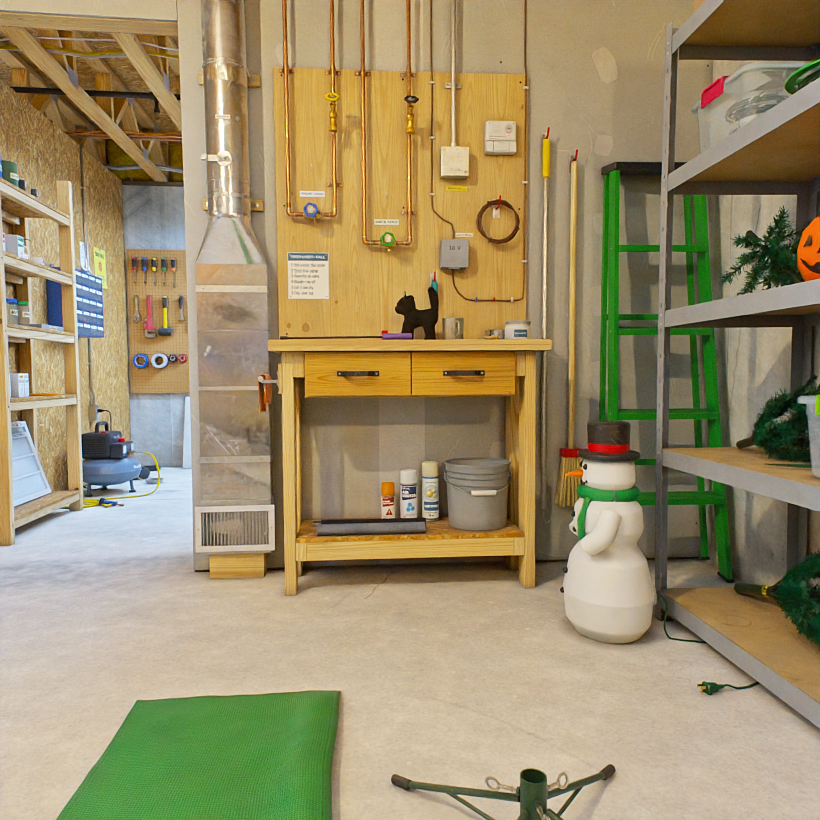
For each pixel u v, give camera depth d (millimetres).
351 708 1540
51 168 4200
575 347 2666
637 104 2633
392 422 2623
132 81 4473
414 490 2549
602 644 1896
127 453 4386
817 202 2044
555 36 2594
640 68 2626
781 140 1699
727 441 2547
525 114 2575
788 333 2193
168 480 4895
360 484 2627
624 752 1364
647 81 2631
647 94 2634
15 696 1627
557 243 2637
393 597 2294
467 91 2560
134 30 2551
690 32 1879
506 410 2633
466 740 1406
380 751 1367
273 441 2591
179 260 5501
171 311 5518
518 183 2594
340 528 2335
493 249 2601
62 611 2199
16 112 3791
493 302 2612
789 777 1290
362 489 2629
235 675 1714
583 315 2661
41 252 4041
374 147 2544
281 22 2511
